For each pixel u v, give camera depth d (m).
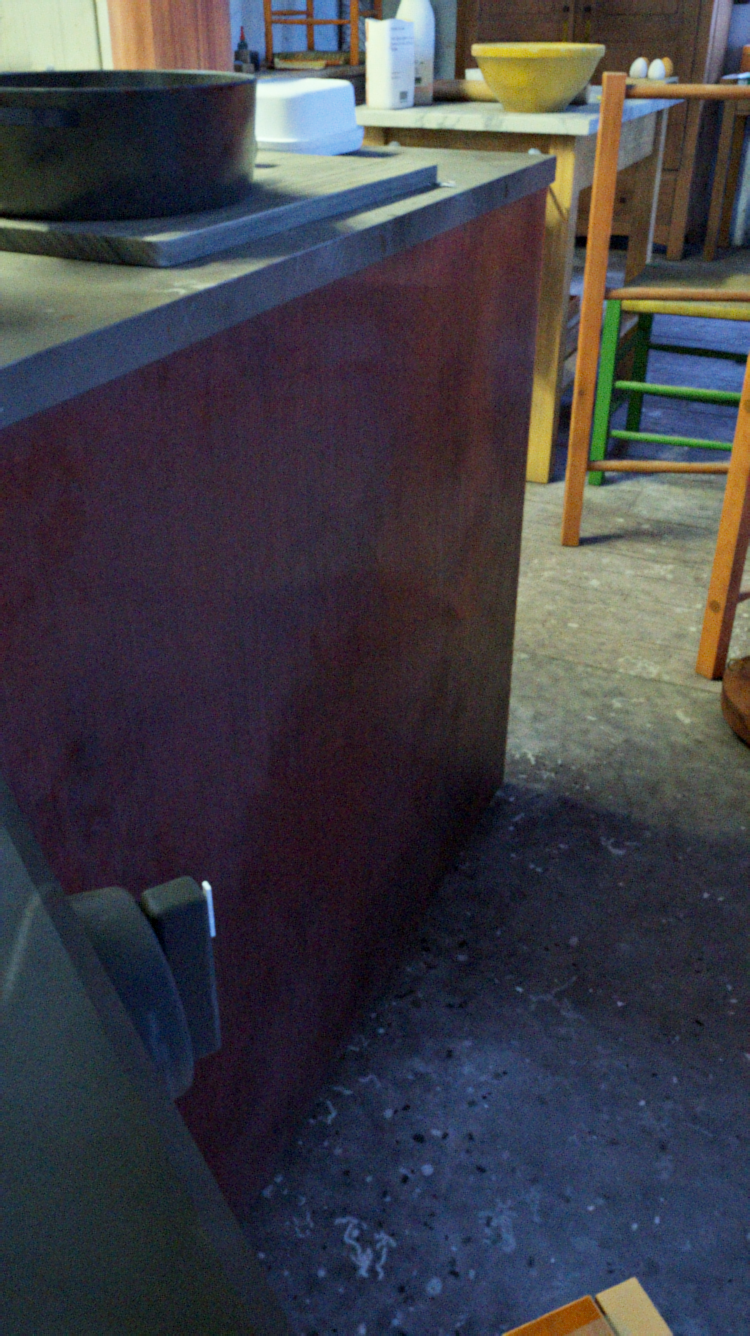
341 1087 1.243
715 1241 1.090
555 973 1.389
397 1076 1.256
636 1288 0.420
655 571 2.369
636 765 1.766
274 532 0.856
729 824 1.639
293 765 0.982
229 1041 0.981
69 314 0.633
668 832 1.624
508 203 1.188
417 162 1.083
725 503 1.843
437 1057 1.278
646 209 3.241
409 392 1.046
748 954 1.416
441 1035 1.305
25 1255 0.117
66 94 0.739
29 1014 0.145
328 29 5.479
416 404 1.068
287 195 0.899
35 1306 0.112
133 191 0.781
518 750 1.803
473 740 1.518
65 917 0.162
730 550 1.864
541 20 4.949
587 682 1.983
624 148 2.868
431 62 2.623
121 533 0.674
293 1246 1.084
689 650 2.084
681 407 3.325
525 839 1.610
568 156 2.417
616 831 1.626
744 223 5.465
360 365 0.934
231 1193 1.061
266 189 0.928
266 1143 1.118
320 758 1.035
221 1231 0.120
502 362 1.284
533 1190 1.136
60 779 0.670
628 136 2.879
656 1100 1.229
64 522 0.623
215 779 0.853
